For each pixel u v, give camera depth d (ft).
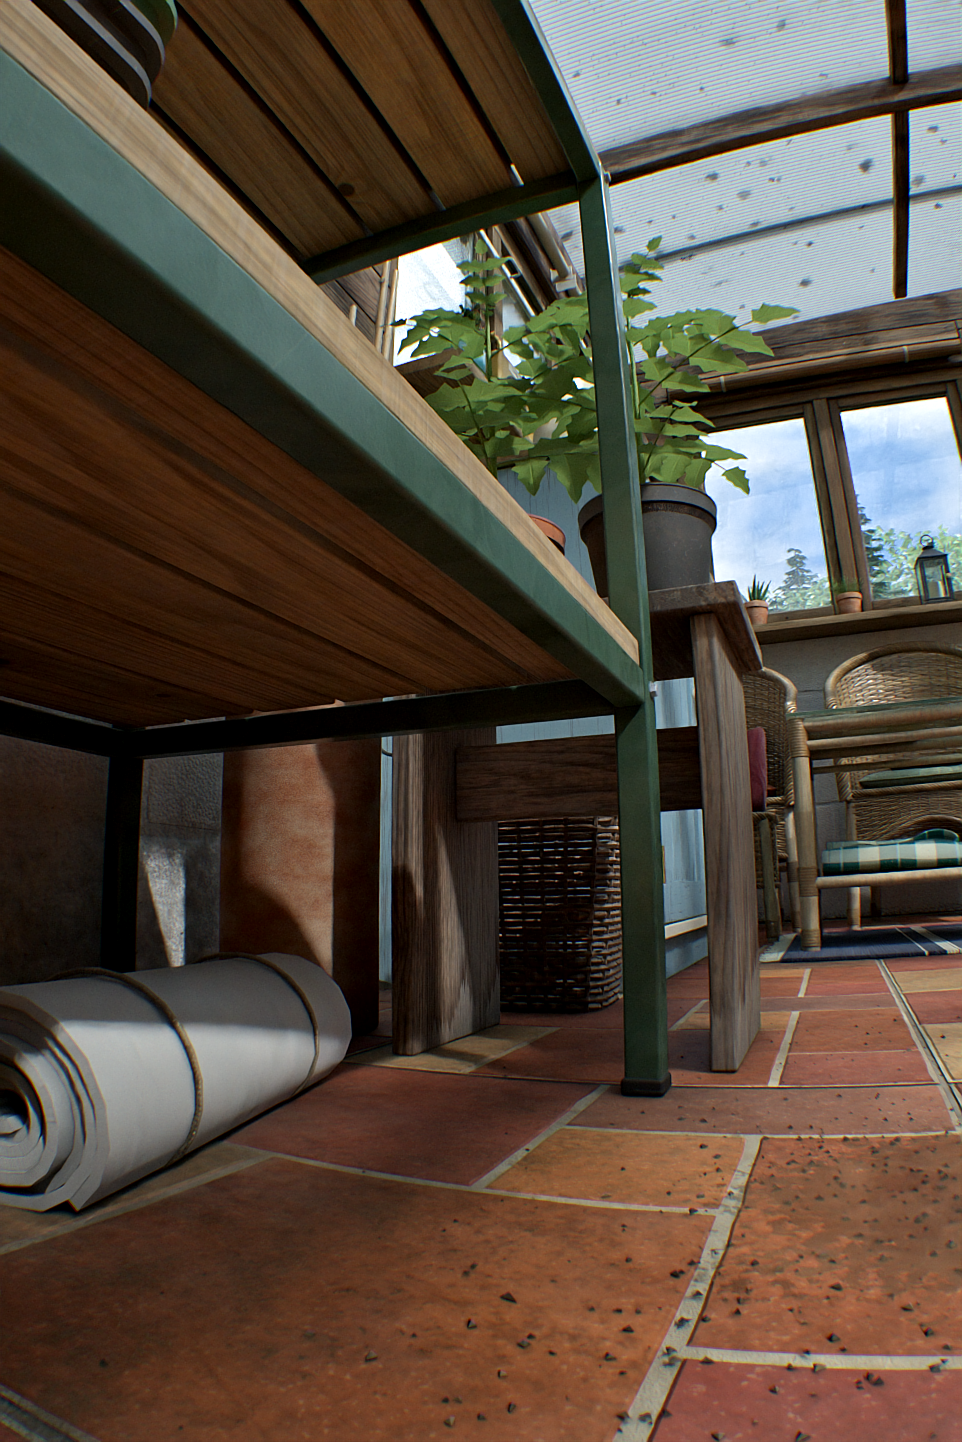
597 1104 1.578
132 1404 0.513
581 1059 2.041
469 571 1.042
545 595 1.220
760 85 6.498
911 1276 0.700
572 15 5.802
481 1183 1.135
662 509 2.285
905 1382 0.520
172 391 0.765
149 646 1.594
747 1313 0.686
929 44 5.834
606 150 7.302
